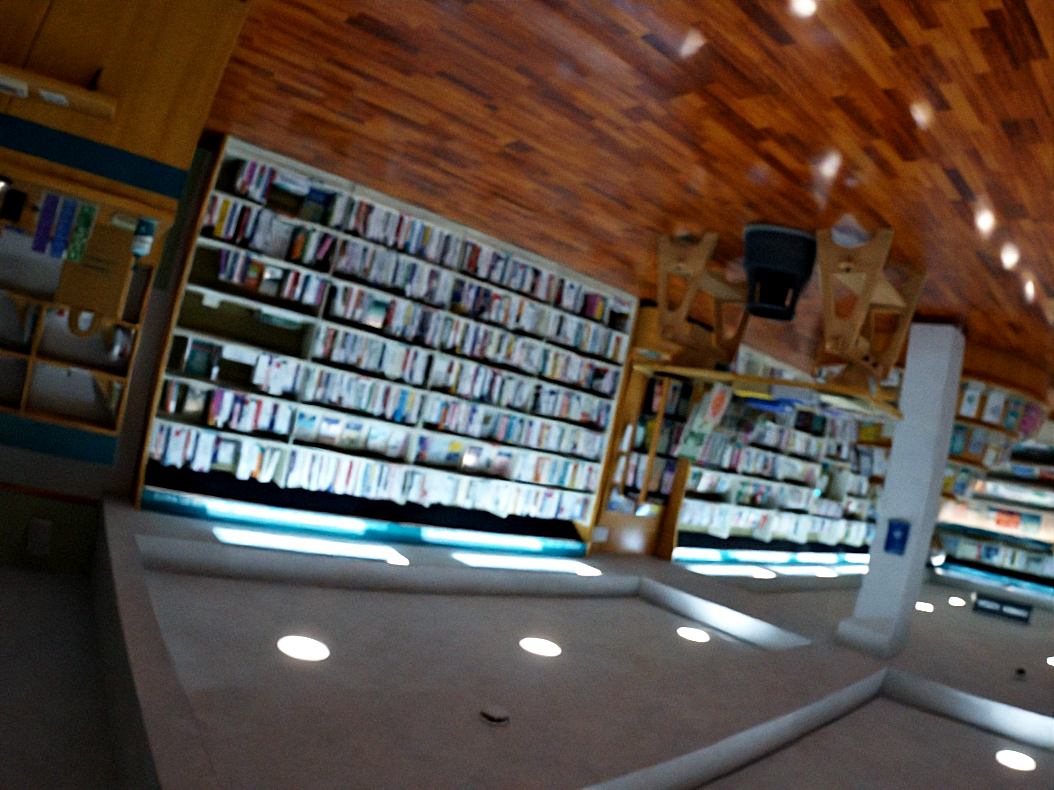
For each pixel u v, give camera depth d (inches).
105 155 70.47
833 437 346.84
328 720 72.90
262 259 155.77
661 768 80.25
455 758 71.57
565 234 177.08
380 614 138.97
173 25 73.22
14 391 128.62
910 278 140.13
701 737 90.66
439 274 186.31
